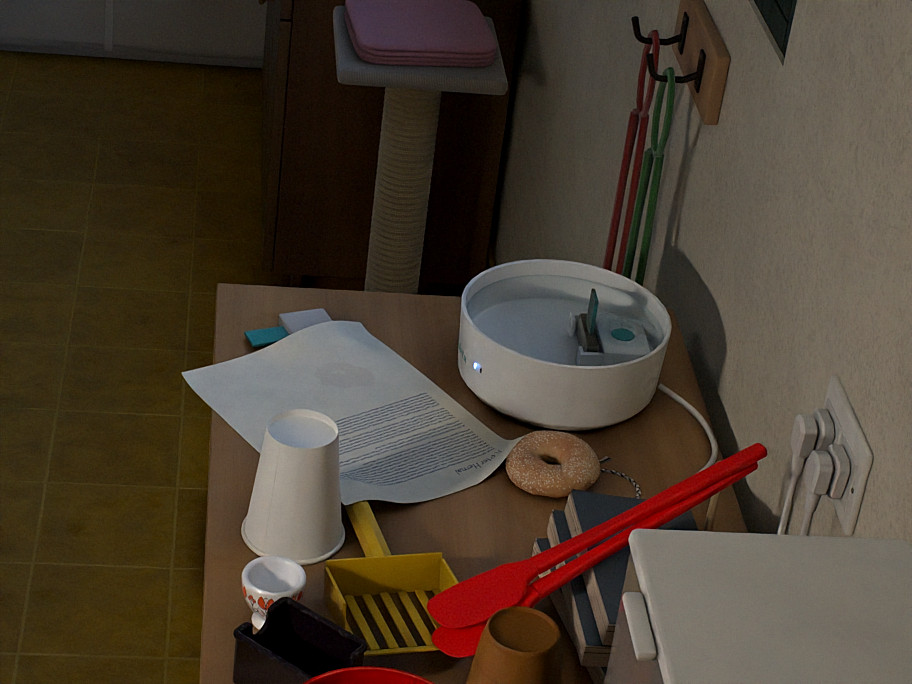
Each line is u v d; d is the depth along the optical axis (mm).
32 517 3044
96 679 2756
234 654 1584
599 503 1749
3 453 3175
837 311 1697
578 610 1653
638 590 1653
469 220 3612
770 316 1895
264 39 4484
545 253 3153
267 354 2008
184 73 4460
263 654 1557
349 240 3612
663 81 2148
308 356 2013
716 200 2118
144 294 3636
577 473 1855
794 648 1232
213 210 3936
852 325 1656
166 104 4316
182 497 3131
